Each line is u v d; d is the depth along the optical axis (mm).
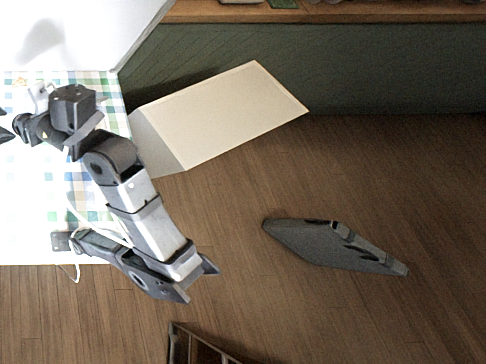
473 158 1604
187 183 1527
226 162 1583
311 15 830
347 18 845
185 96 879
